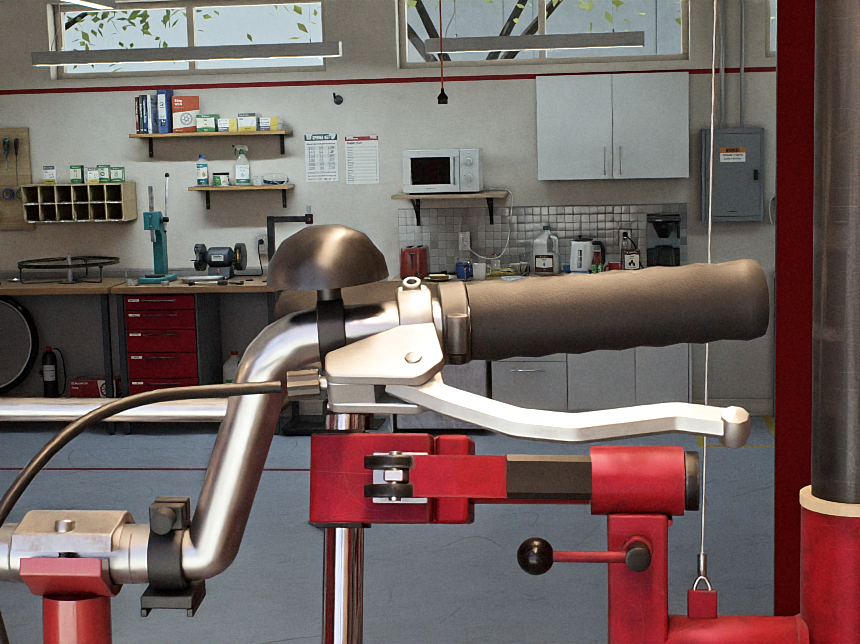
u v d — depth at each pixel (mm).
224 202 9460
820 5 1117
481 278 8822
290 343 588
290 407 9572
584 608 5605
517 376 8791
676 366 8666
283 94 9321
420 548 6468
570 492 1129
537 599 5726
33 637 5438
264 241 9417
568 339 591
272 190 9411
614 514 1178
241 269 9291
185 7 9447
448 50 8326
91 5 7100
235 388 566
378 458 1134
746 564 6110
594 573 6041
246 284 8930
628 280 594
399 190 9311
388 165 9298
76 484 7836
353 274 574
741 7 8859
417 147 9261
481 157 9065
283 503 7319
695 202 9094
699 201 9090
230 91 9360
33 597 5914
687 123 8722
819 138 1130
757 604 5600
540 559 1150
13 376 9792
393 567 6196
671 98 8714
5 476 8066
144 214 9098
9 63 9514
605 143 8796
